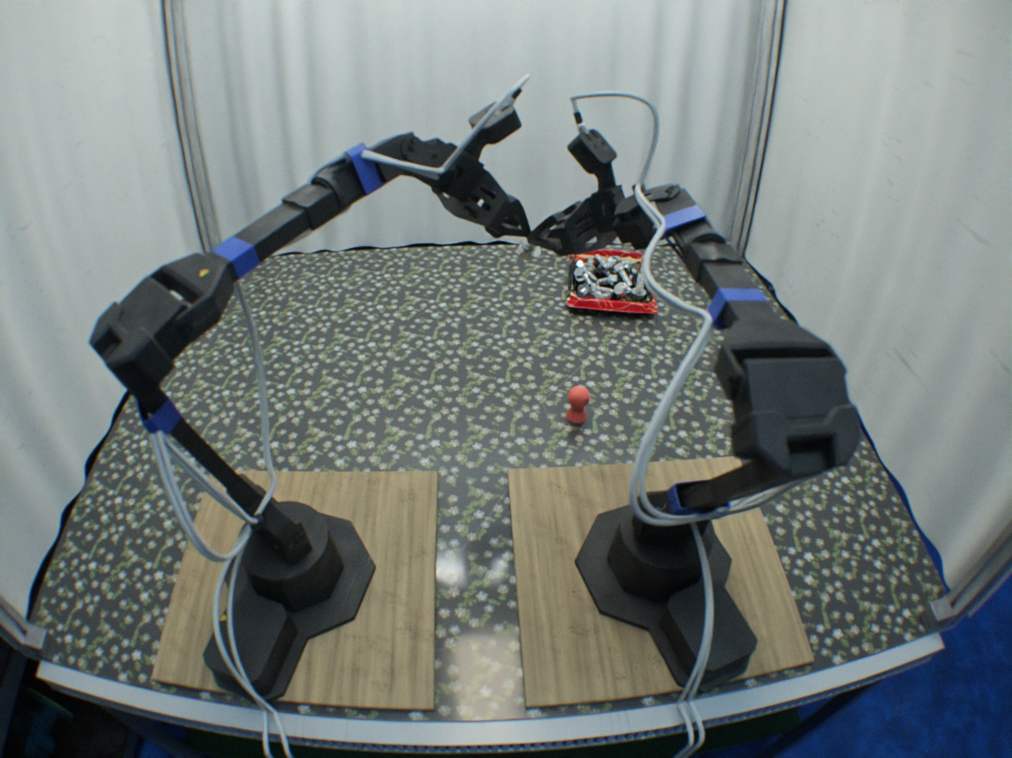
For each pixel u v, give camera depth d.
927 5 0.607
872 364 0.951
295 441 0.937
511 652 0.667
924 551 0.744
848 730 1.188
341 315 1.228
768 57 1.142
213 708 0.572
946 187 0.681
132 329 0.407
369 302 1.267
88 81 0.756
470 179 0.649
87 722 1.025
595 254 1.402
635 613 0.689
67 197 0.774
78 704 1.057
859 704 1.245
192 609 0.667
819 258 1.114
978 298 0.649
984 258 0.625
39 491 0.708
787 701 0.595
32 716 0.813
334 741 0.571
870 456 0.915
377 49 1.146
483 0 1.095
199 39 1.070
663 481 0.872
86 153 0.802
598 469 0.892
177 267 0.457
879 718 1.195
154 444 0.446
